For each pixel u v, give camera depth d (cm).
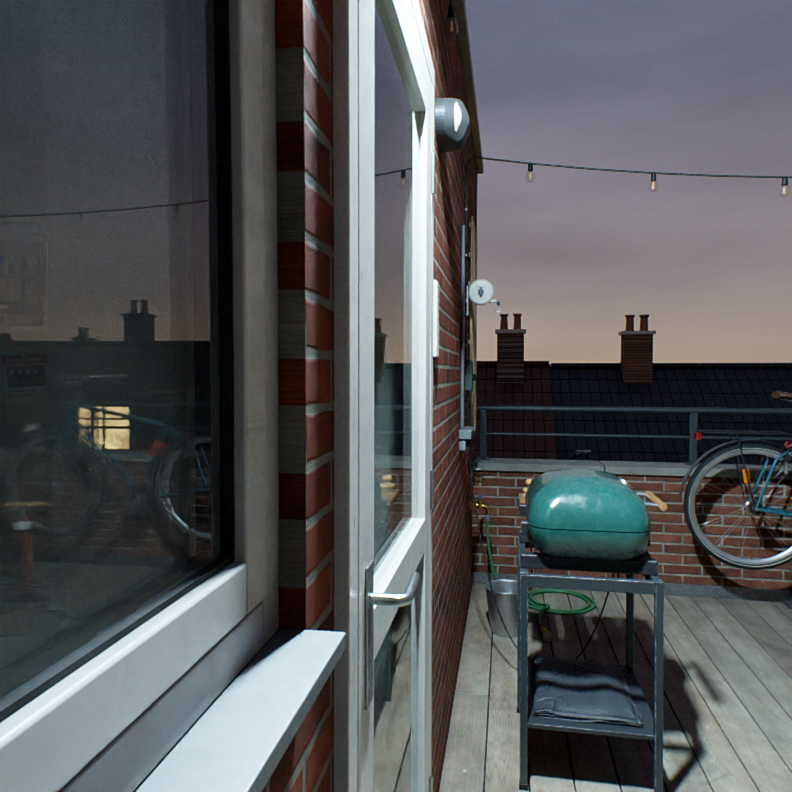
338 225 83.4
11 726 34.4
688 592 412.9
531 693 240.6
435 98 195.6
